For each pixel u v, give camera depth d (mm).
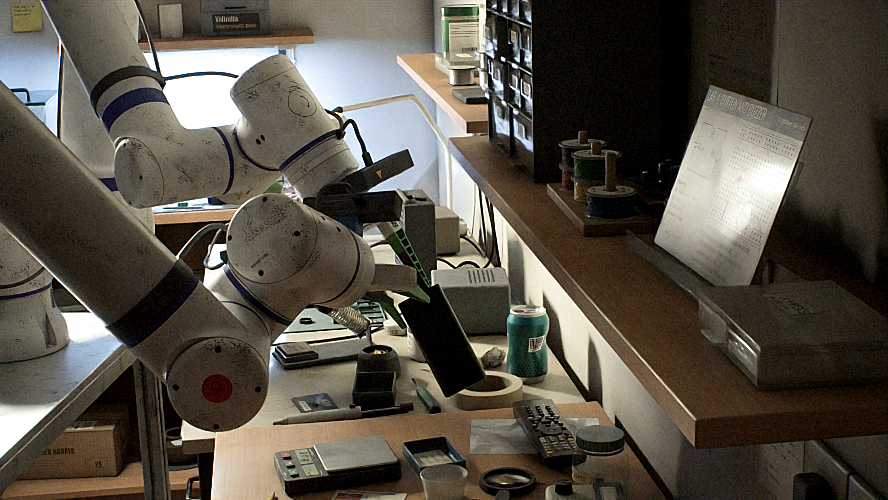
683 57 1542
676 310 1029
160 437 2638
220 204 3306
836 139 1141
